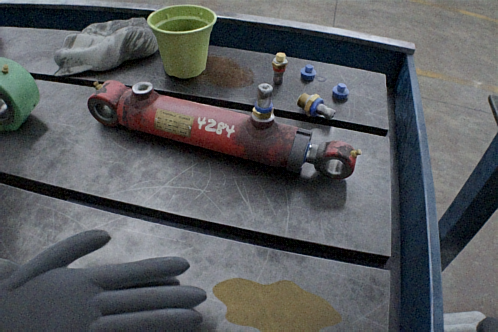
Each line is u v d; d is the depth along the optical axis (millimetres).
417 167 464
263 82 563
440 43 2473
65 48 551
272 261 364
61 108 505
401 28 2575
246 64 594
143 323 275
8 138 461
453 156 1695
